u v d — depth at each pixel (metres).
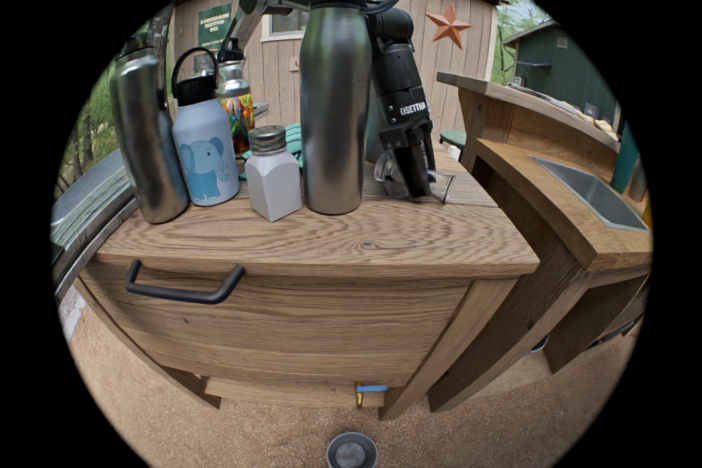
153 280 0.266
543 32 3.619
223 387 0.735
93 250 0.203
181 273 0.245
